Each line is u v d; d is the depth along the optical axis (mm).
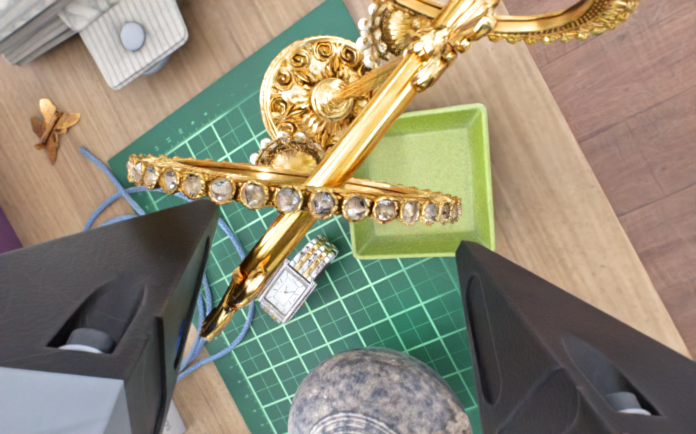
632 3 110
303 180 151
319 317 344
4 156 416
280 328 355
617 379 77
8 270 70
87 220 399
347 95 168
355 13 304
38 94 393
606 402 69
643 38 1034
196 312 376
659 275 1099
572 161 279
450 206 101
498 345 96
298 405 277
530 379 83
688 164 1046
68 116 386
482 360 103
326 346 346
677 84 1028
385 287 324
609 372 79
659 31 1023
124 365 56
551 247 290
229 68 337
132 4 318
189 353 379
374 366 261
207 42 339
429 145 295
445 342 318
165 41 315
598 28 127
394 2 150
